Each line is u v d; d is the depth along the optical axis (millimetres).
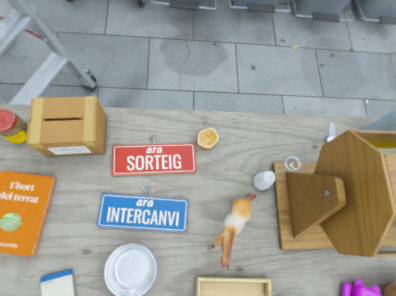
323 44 2039
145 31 1895
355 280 786
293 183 808
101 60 1787
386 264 829
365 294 746
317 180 677
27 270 718
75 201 784
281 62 1945
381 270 822
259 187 835
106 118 870
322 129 947
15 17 1207
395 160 521
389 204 498
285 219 816
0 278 705
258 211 835
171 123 890
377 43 2103
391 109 1929
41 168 801
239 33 1981
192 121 901
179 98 1767
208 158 868
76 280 724
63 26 1834
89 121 733
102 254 750
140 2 1809
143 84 1768
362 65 2021
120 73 1774
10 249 711
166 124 887
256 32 2002
